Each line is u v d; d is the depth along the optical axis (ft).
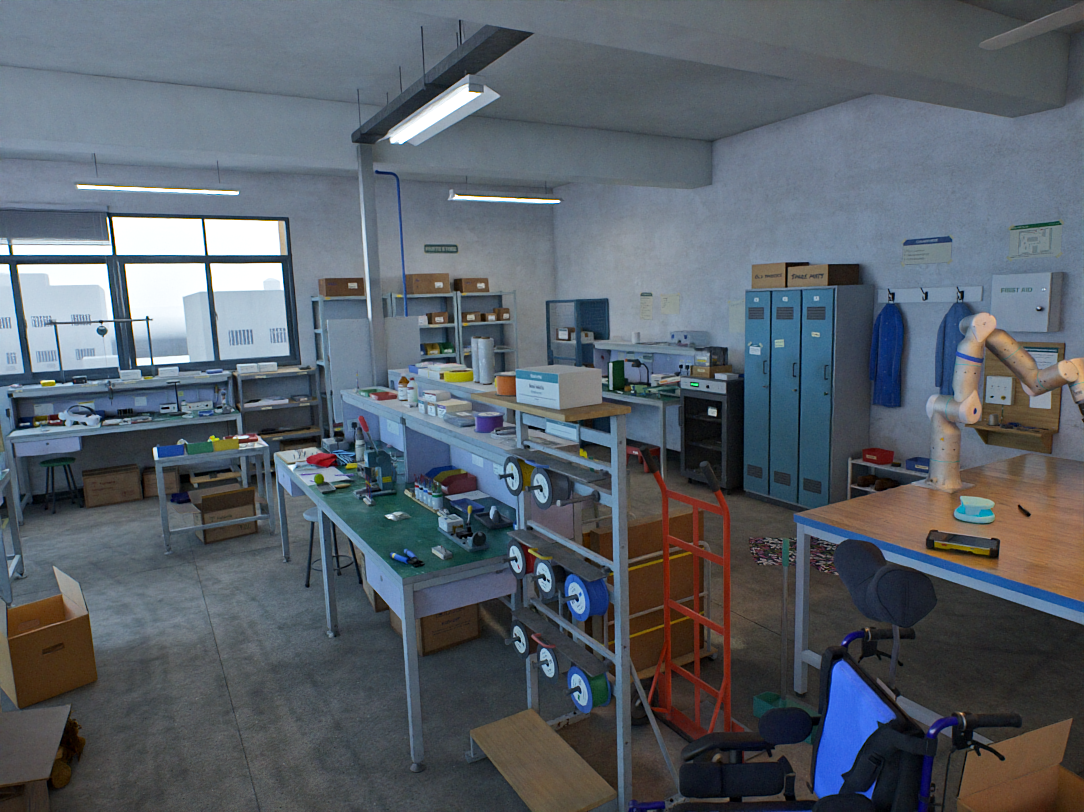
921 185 16.413
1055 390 14.405
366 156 16.472
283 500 16.188
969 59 12.072
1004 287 14.661
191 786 8.766
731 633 12.215
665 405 21.664
